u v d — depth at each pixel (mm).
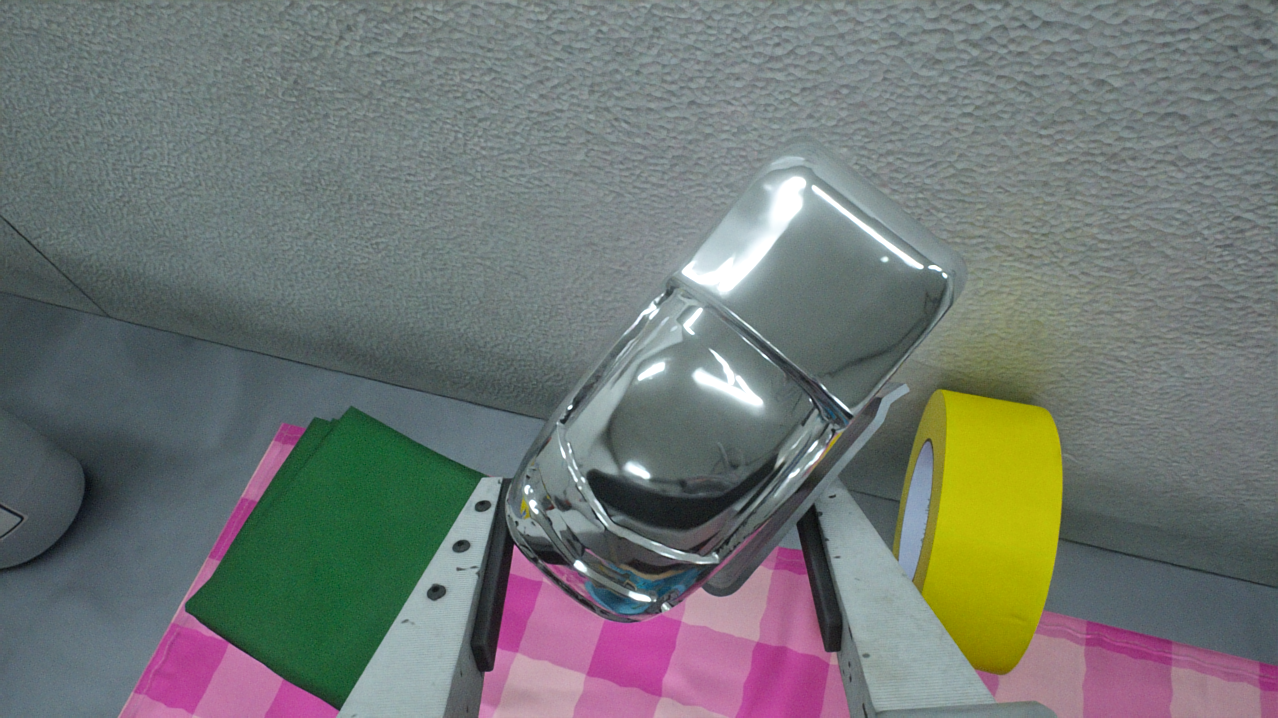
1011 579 338
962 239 329
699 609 457
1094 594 443
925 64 268
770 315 89
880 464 510
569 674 445
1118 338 350
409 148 383
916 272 88
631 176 355
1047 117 271
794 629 442
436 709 91
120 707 457
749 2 267
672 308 94
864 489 546
